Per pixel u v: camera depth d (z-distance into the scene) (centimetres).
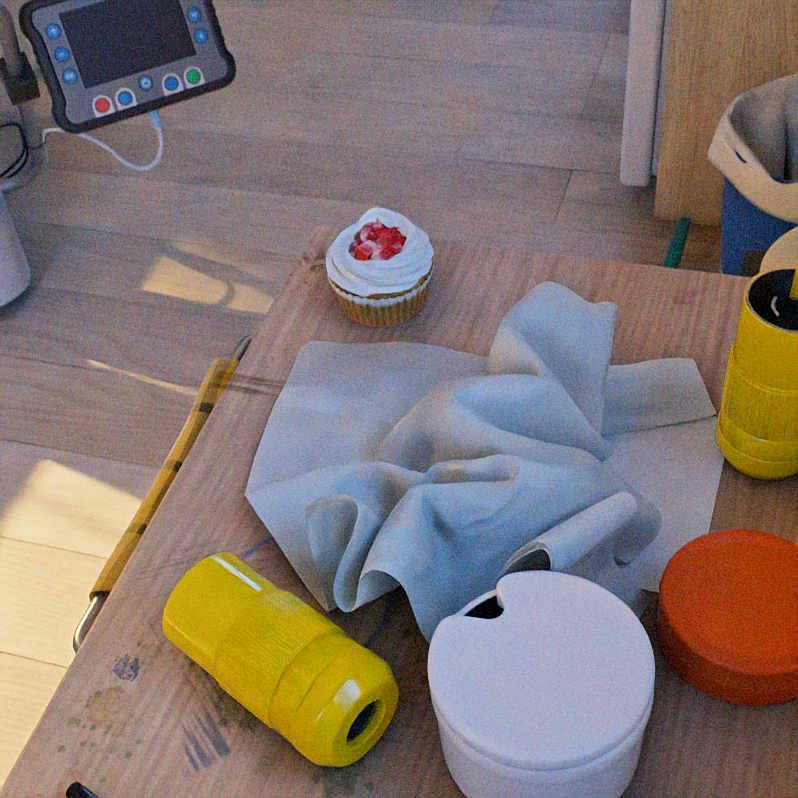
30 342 190.8
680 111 185.3
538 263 77.4
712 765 52.0
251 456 67.3
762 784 51.2
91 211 215.3
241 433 68.6
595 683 47.5
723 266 166.3
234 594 54.1
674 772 51.9
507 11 255.8
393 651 57.4
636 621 49.4
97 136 233.2
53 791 53.6
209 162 223.6
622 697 46.9
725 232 162.1
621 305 73.8
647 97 188.2
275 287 195.8
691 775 51.8
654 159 197.0
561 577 51.3
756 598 54.5
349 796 52.3
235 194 215.5
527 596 50.8
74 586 155.4
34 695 144.2
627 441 65.7
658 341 71.3
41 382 183.9
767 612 54.0
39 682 145.4
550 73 236.5
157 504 71.0
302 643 51.8
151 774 53.8
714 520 61.5
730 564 56.0
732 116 155.3
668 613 54.2
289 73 244.6
